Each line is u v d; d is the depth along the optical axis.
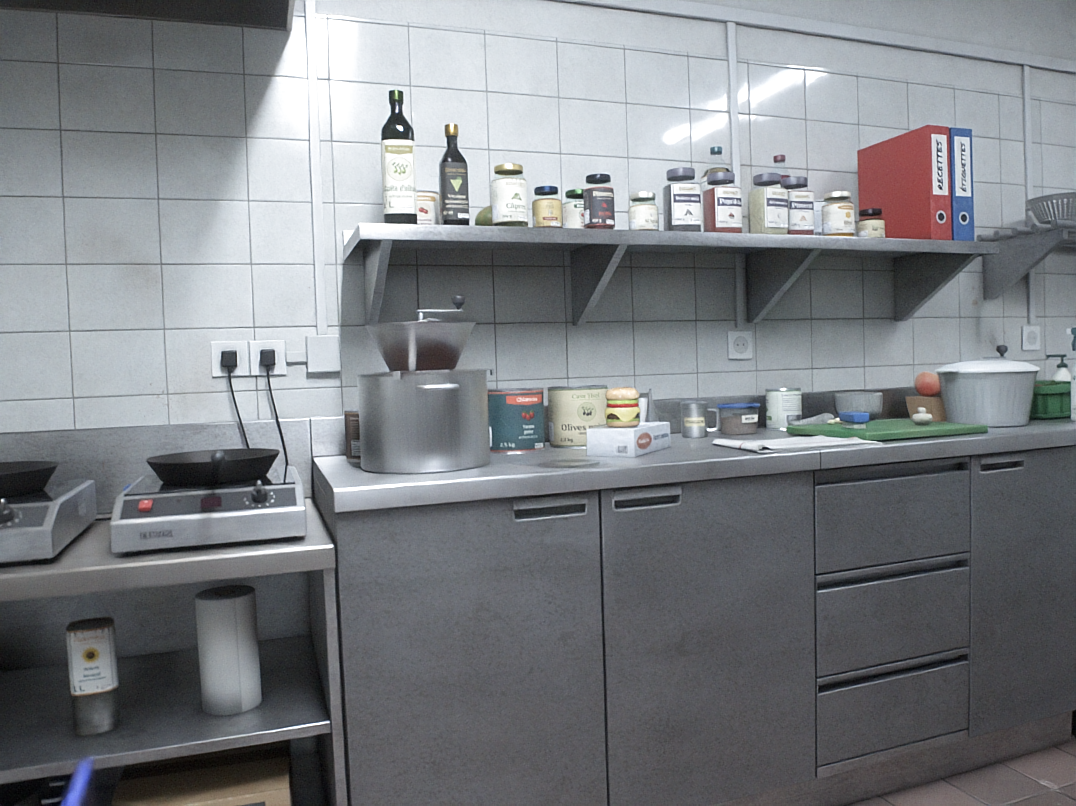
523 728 1.594
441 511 1.526
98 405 1.844
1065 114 2.821
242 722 1.493
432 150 2.080
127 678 1.726
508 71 2.140
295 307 1.982
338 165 2.004
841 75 2.493
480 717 1.564
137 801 1.475
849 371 2.536
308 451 1.989
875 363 2.568
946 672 1.954
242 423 1.920
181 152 1.884
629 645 1.665
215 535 1.426
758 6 2.386
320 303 1.987
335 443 2.010
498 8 2.125
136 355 1.867
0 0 1.733
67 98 1.800
